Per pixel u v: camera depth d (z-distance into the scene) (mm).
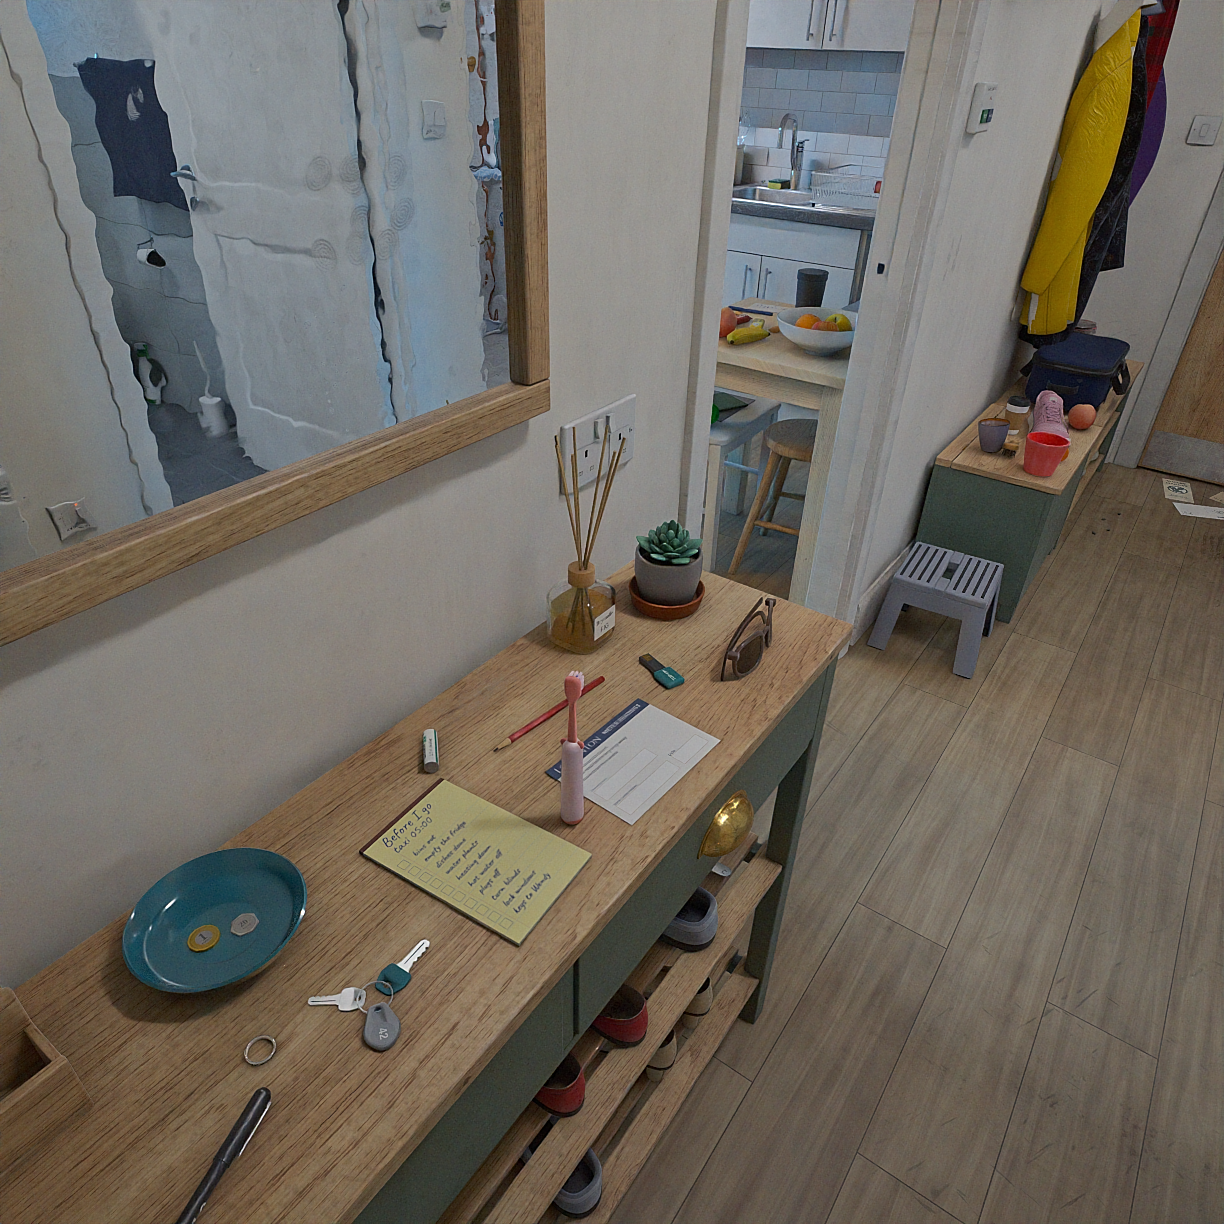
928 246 1791
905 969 1580
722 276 1132
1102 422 2730
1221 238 3075
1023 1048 1459
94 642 609
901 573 2332
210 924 664
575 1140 932
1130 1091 1403
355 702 853
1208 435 3378
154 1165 528
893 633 2501
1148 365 3389
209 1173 516
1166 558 2927
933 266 1906
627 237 956
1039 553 2535
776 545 2930
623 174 913
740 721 893
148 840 706
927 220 1763
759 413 2701
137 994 621
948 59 1611
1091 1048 1463
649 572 1020
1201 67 2919
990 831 1868
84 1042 591
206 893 684
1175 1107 1383
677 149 976
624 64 855
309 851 735
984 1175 1291
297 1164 530
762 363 2220
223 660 706
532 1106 960
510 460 922
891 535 2445
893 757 2058
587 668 962
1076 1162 1310
